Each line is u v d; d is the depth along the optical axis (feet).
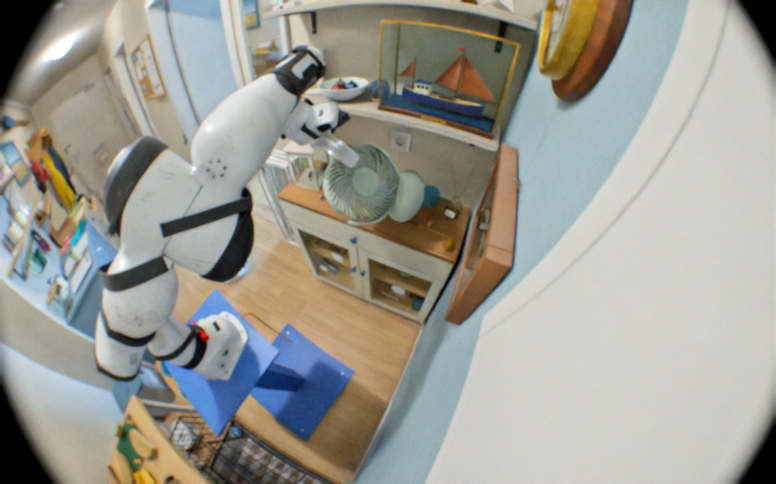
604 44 0.252
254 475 2.390
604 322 0.206
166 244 0.565
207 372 1.381
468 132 1.880
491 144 1.797
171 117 4.206
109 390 1.601
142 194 0.441
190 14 2.460
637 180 0.203
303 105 1.357
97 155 5.413
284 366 3.518
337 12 1.671
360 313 4.736
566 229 0.442
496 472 0.236
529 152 0.955
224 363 1.598
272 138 0.838
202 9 2.649
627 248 0.203
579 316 0.265
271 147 0.856
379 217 2.248
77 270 1.488
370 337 4.446
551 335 0.320
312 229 3.293
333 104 1.449
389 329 4.572
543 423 0.221
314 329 4.442
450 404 0.737
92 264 1.701
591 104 0.390
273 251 5.482
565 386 0.223
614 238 0.235
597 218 0.297
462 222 2.868
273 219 6.088
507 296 0.633
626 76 0.232
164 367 2.883
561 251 0.400
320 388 3.714
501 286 0.796
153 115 4.513
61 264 1.436
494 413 0.369
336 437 3.206
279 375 2.788
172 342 1.065
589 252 0.293
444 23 1.517
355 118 2.726
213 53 3.889
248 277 4.986
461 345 1.013
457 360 0.958
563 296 0.331
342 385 3.795
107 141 5.807
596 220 0.299
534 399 0.275
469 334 0.963
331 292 4.970
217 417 1.321
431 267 2.796
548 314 0.359
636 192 0.205
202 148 0.589
